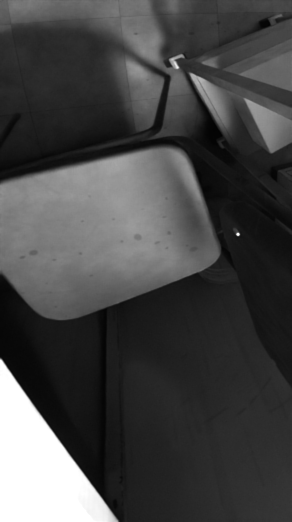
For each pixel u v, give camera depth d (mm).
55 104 781
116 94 835
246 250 244
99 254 452
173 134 927
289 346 245
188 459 453
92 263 452
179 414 527
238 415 522
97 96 817
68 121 805
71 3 732
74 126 814
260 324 320
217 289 875
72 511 190
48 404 543
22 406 163
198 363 637
